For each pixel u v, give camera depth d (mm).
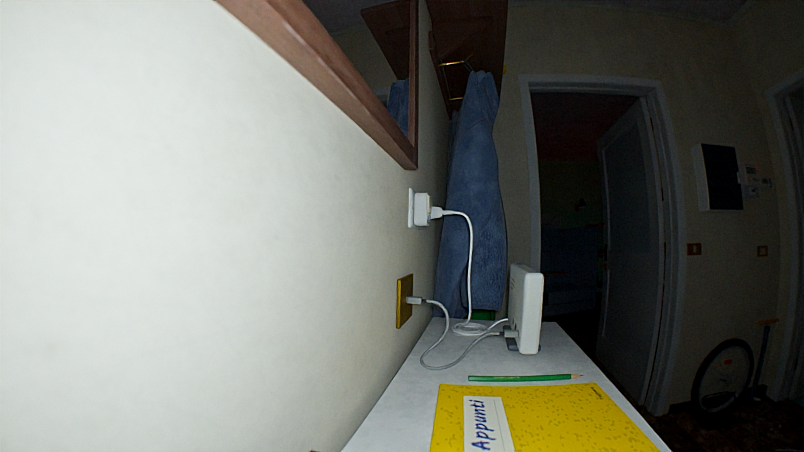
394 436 206
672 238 1059
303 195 178
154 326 75
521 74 1343
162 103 78
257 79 128
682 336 943
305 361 172
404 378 326
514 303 462
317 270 195
